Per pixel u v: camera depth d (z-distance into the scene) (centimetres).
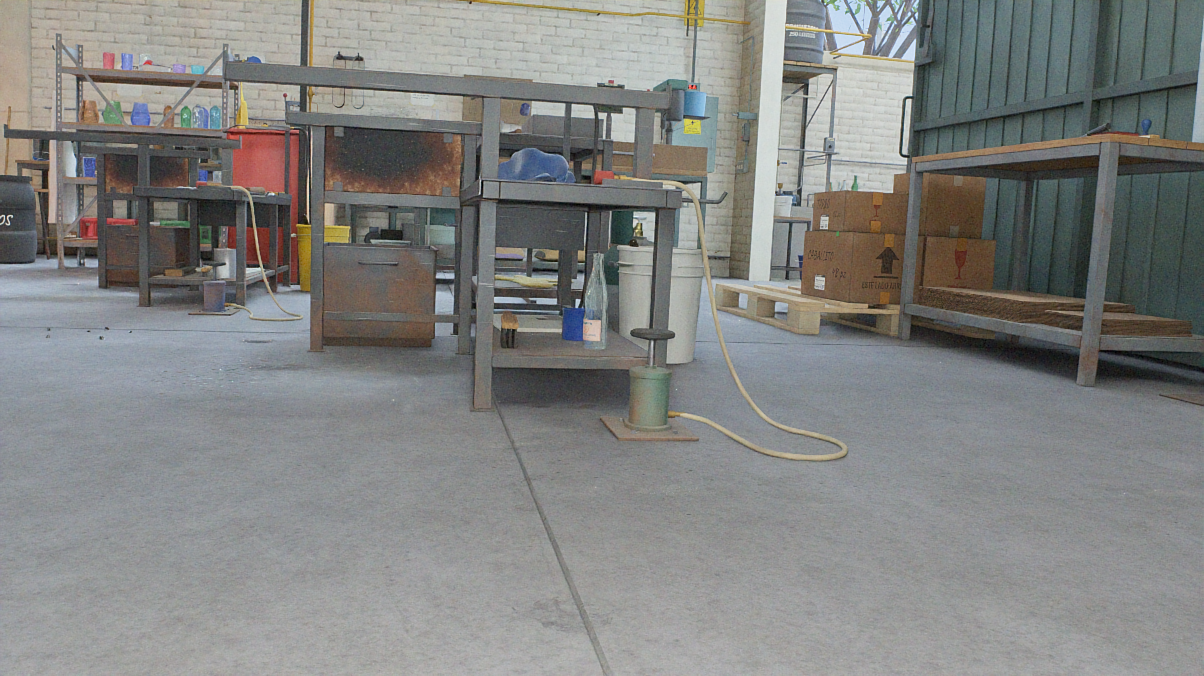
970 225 423.4
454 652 89.8
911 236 393.4
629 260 292.9
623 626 97.7
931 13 515.3
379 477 149.6
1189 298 345.0
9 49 756.1
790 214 928.3
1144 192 368.5
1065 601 109.1
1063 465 179.1
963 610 105.5
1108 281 388.2
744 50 879.8
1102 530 137.8
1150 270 364.4
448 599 102.5
